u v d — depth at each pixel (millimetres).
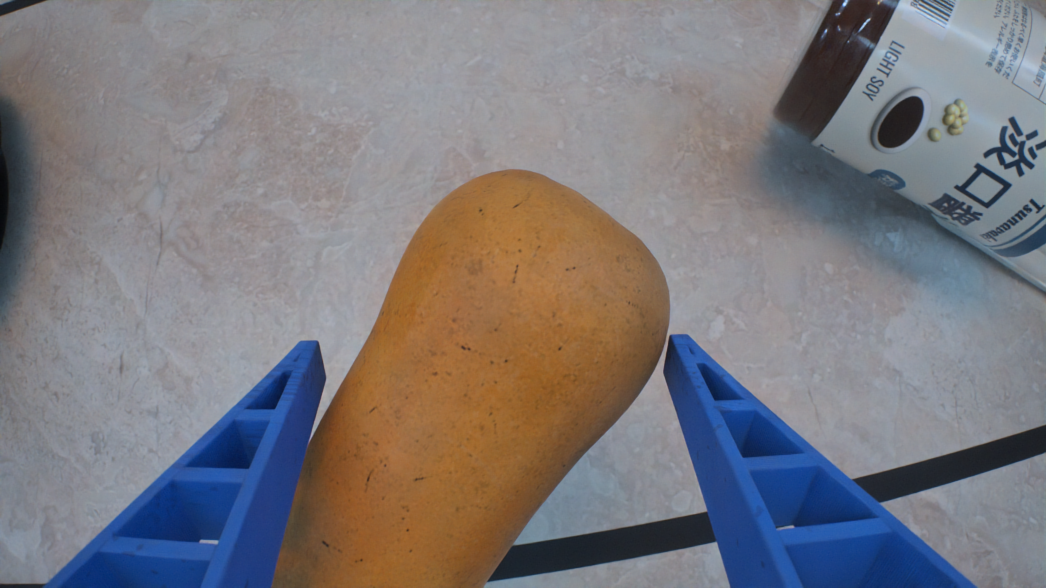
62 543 272
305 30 370
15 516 276
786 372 297
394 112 348
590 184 331
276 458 97
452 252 110
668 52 360
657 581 268
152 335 307
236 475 90
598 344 107
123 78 364
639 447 287
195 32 373
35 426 291
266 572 89
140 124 351
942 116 220
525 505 116
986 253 317
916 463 281
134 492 281
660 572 269
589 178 332
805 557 82
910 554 79
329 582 108
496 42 363
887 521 82
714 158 336
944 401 291
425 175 334
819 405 292
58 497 280
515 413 108
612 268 108
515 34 365
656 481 282
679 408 122
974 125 215
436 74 356
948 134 222
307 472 117
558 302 104
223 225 327
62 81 366
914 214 324
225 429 100
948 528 270
